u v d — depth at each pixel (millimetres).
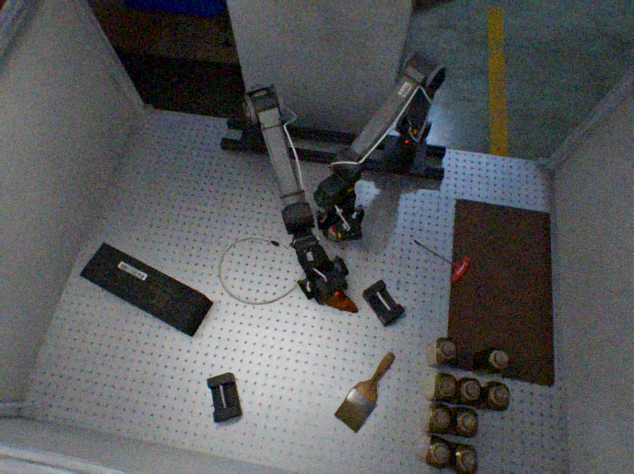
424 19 2748
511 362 1136
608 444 914
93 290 1231
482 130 2409
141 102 1442
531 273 1231
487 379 1124
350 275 1239
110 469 555
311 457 1059
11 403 1060
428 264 1250
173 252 1274
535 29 2704
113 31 2450
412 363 1142
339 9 1202
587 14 2751
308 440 1073
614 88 1048
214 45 2441
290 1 1202
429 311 1196
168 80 2577
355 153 1001
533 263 1243
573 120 2429
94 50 1200
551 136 2388
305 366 1142
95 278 1140
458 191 1342
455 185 1353
